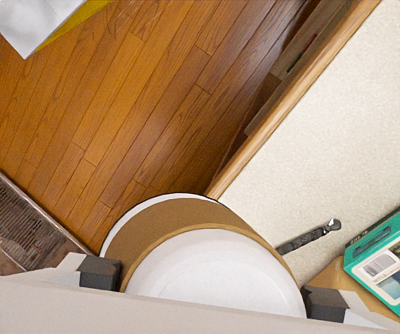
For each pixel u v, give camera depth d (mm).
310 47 989
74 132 1787
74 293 103
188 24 1486
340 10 941
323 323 106
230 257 133
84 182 1882
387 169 512
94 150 1799
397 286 525
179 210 176
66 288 106
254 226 591
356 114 494
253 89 1524
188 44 1515
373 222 545
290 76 1027
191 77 1563
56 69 1686
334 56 476
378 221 539
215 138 1639
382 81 473
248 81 1517
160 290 131
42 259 1867
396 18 444
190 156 1698
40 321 90
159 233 153
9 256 1792
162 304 103
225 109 1581
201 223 150
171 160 1727
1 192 1947
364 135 502
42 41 768
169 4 1474
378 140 500
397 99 477
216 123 1617
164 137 1692
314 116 507
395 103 479
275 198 565
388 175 515
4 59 1725
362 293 547
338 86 486
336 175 531
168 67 1569
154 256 142
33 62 1698
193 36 1499
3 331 86
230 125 1602
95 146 1790
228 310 106
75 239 2000
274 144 534
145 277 134
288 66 1345
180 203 191
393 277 522
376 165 513
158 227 161
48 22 749
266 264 134
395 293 530
